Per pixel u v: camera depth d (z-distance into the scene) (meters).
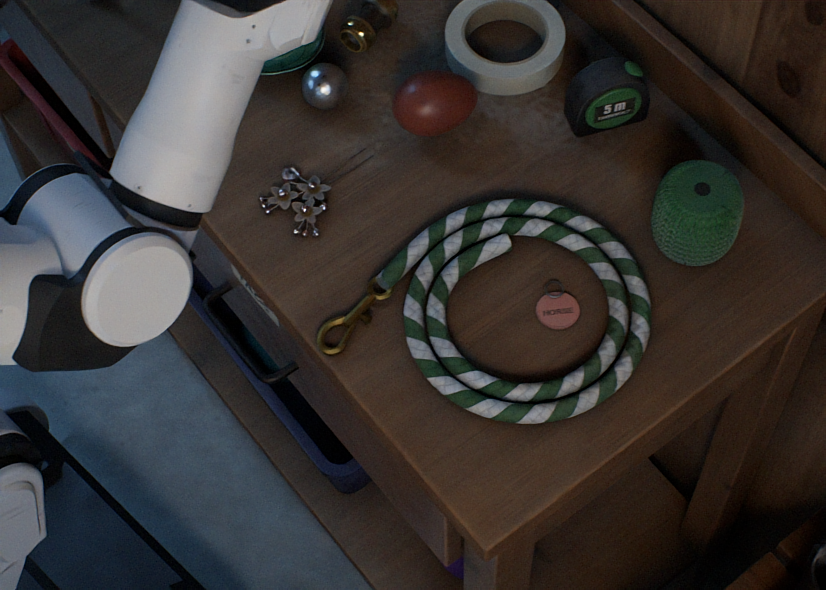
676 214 1.192
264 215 1.285
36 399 2.190
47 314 0.884
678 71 1.301
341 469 1.738
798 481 1.619
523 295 1.236
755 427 1.482
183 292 0.933
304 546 2.059
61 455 1.932
